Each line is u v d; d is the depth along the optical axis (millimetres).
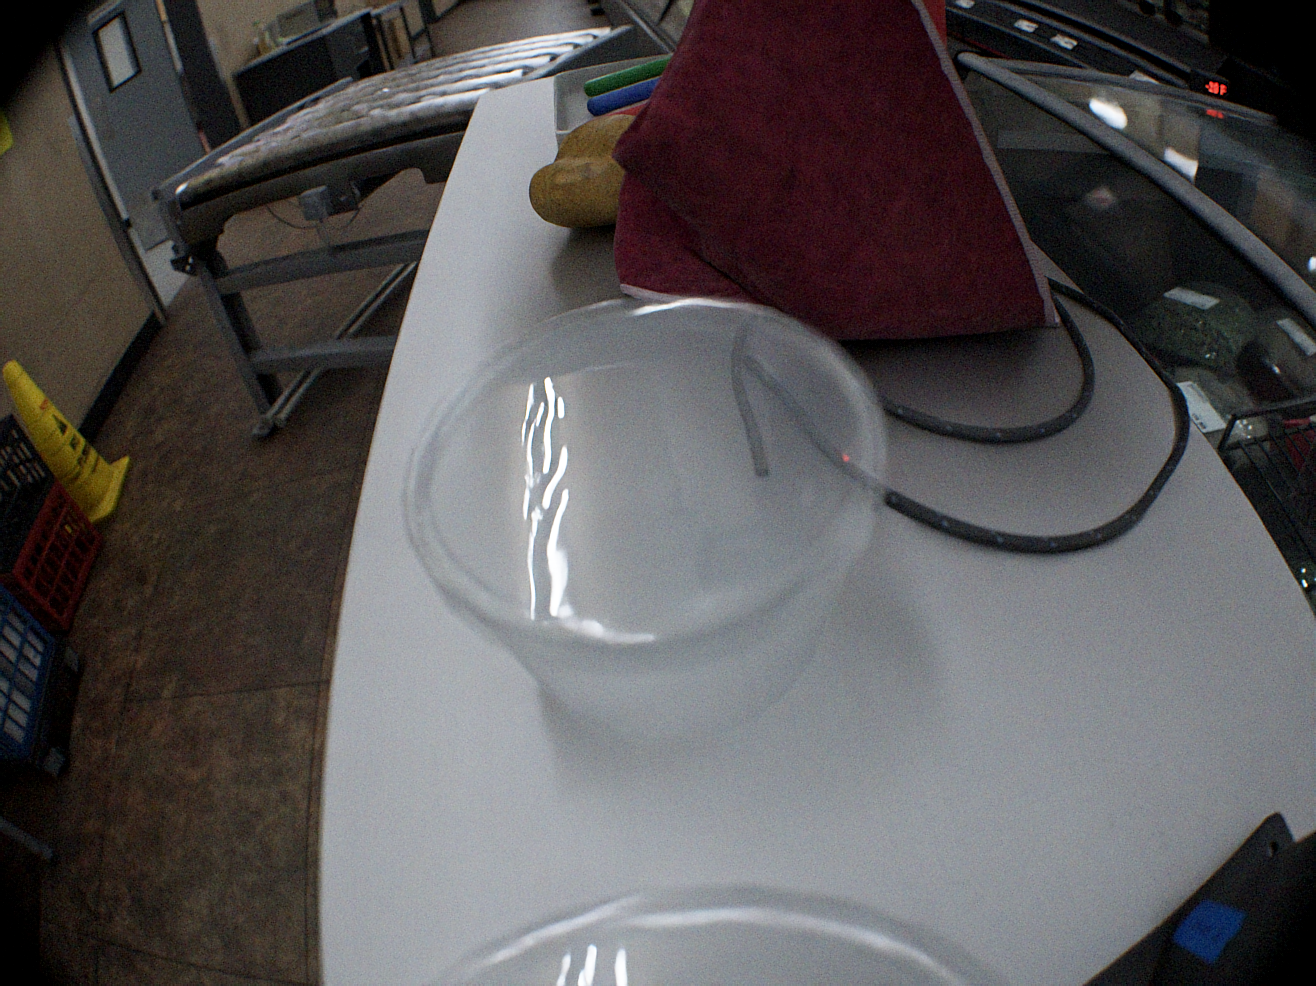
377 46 4196
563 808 186
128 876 984
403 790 193
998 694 187
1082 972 127
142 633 1409
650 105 226
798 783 181
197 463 1814
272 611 1400
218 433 1893
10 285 1525
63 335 1878
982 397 267
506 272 383
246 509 1635
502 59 1406
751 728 194
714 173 223
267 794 1112
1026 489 234
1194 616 187
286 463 1726
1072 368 272
